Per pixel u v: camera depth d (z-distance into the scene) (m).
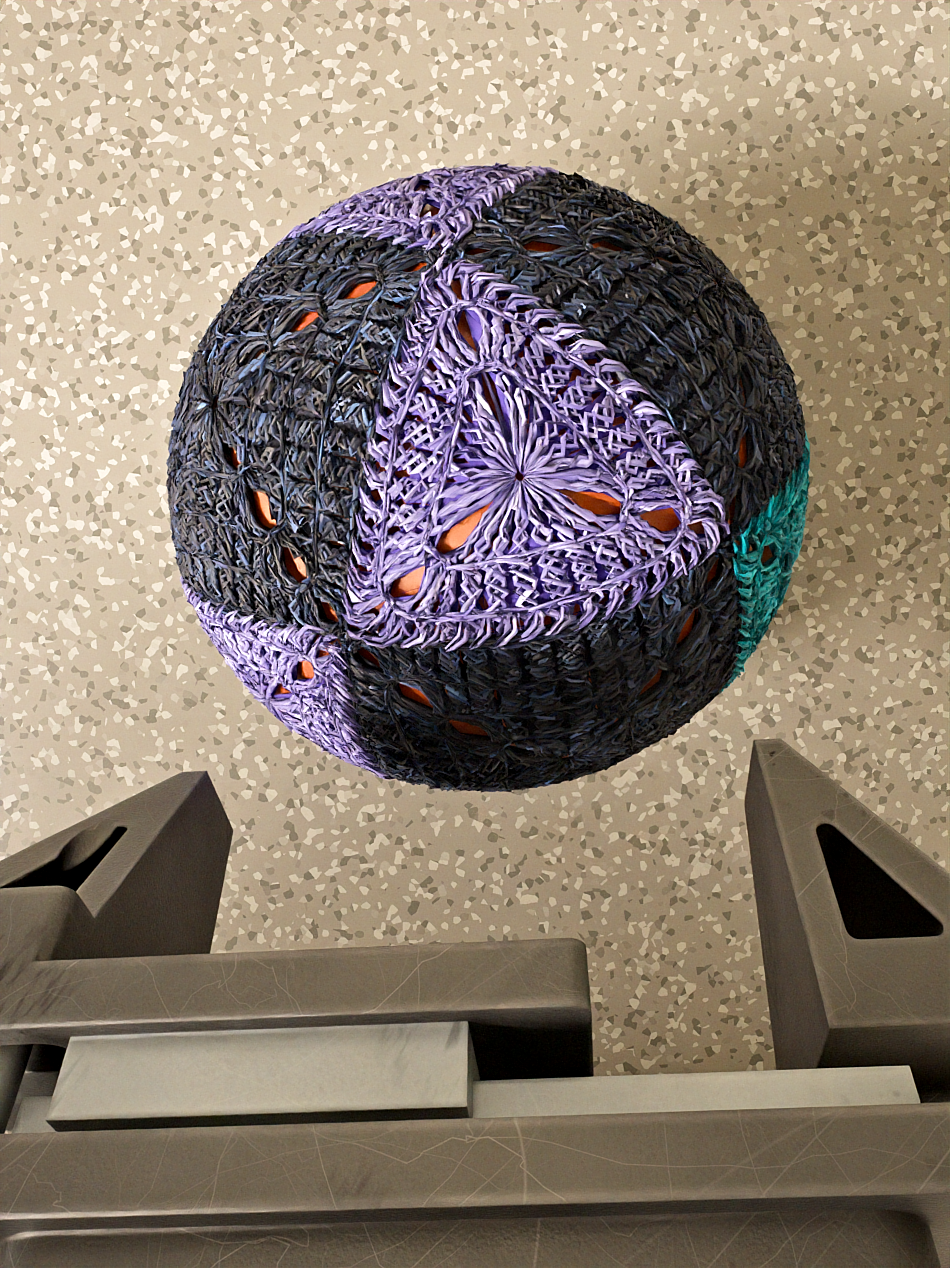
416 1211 0.085
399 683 0.169
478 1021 0.098
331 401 0.158
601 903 0.285
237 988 0.100
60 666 0.282
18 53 0.273
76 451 0.279
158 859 0.135
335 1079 0.095
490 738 0.175
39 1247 0.088
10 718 0.283
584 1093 0.098
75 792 0.284
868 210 0.274
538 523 0.154
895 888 0.131
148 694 0.283
